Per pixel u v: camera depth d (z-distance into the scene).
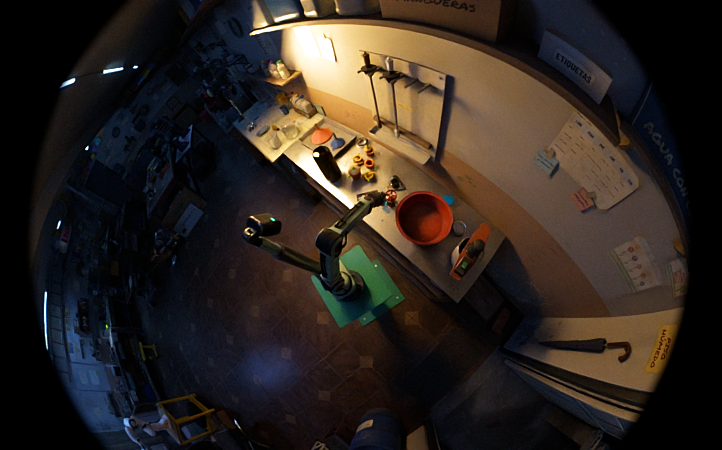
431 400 1.425
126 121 2.375
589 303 0.574
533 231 0.738
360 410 1.514
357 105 1.073
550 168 0.458
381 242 1.456
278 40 0.879
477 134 0.639
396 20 0.273
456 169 0.912
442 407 1.378
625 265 0.294
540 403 1.081
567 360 0.580
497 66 0.354
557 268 0.715
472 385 1.389
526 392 1.194
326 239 0.571
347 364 1.687
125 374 1.287
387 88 0.765
